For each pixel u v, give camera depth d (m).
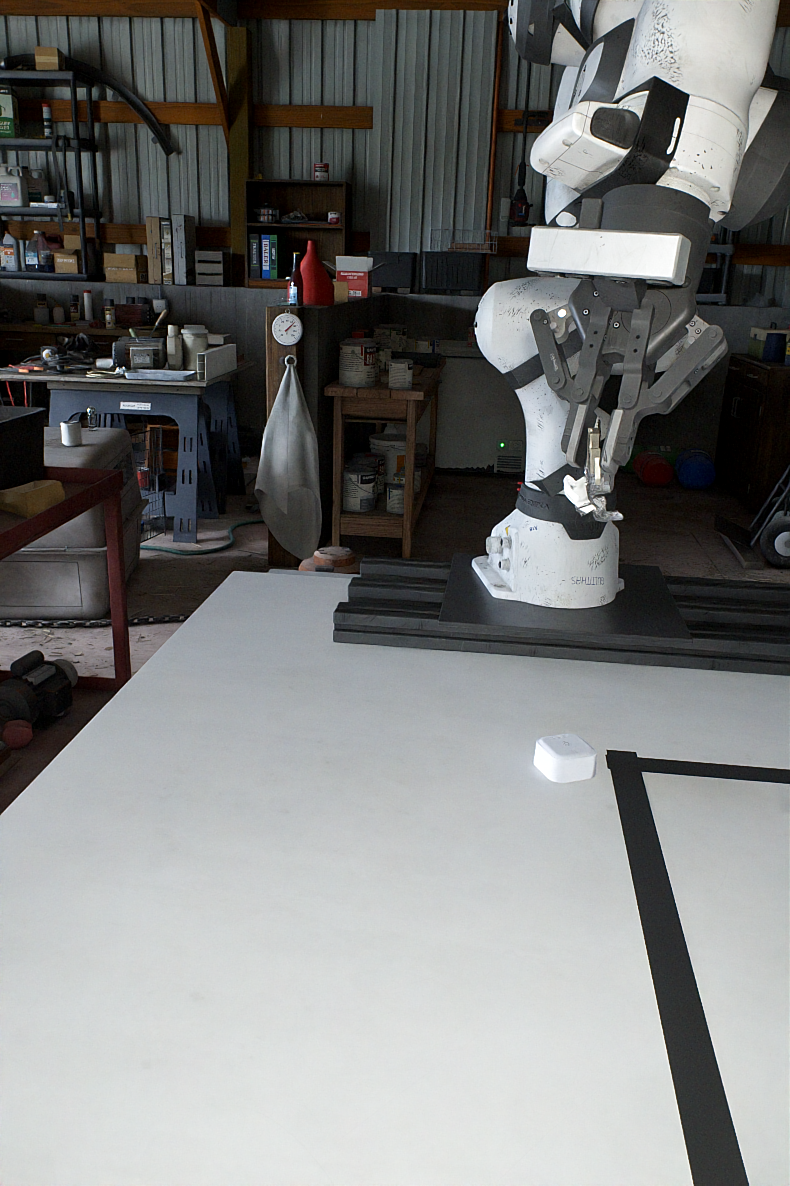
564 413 1.142
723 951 0.671
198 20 6.803
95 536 3.613
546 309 1.112
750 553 4.837
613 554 1.240
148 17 6.828
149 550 4.669
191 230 7.079
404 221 7.005
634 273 0.555
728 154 0.605
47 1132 0.515
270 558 4.489
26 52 6.979
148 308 6.850
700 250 0.613
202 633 1.208
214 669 1.103
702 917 0.706
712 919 0.704
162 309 7.007
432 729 0.979
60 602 3.702
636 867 0.762
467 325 6.882
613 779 0.894
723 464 6.438
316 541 4.410
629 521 5.537
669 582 1.339
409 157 6.881
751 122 0.690
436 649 1.181
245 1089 0.546
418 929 0.683
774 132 0.691
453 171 6.863
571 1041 0.588
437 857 0.767
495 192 6.959
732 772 0.914
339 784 0.869
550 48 1.010
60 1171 0.493
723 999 0.627
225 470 5.374
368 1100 0.542
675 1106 0.545
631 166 0.597
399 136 6.848
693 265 0.610
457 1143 0.517
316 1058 0.569
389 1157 0.507
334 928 0.681
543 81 6.707
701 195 0.614
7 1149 0.504
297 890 0.720
